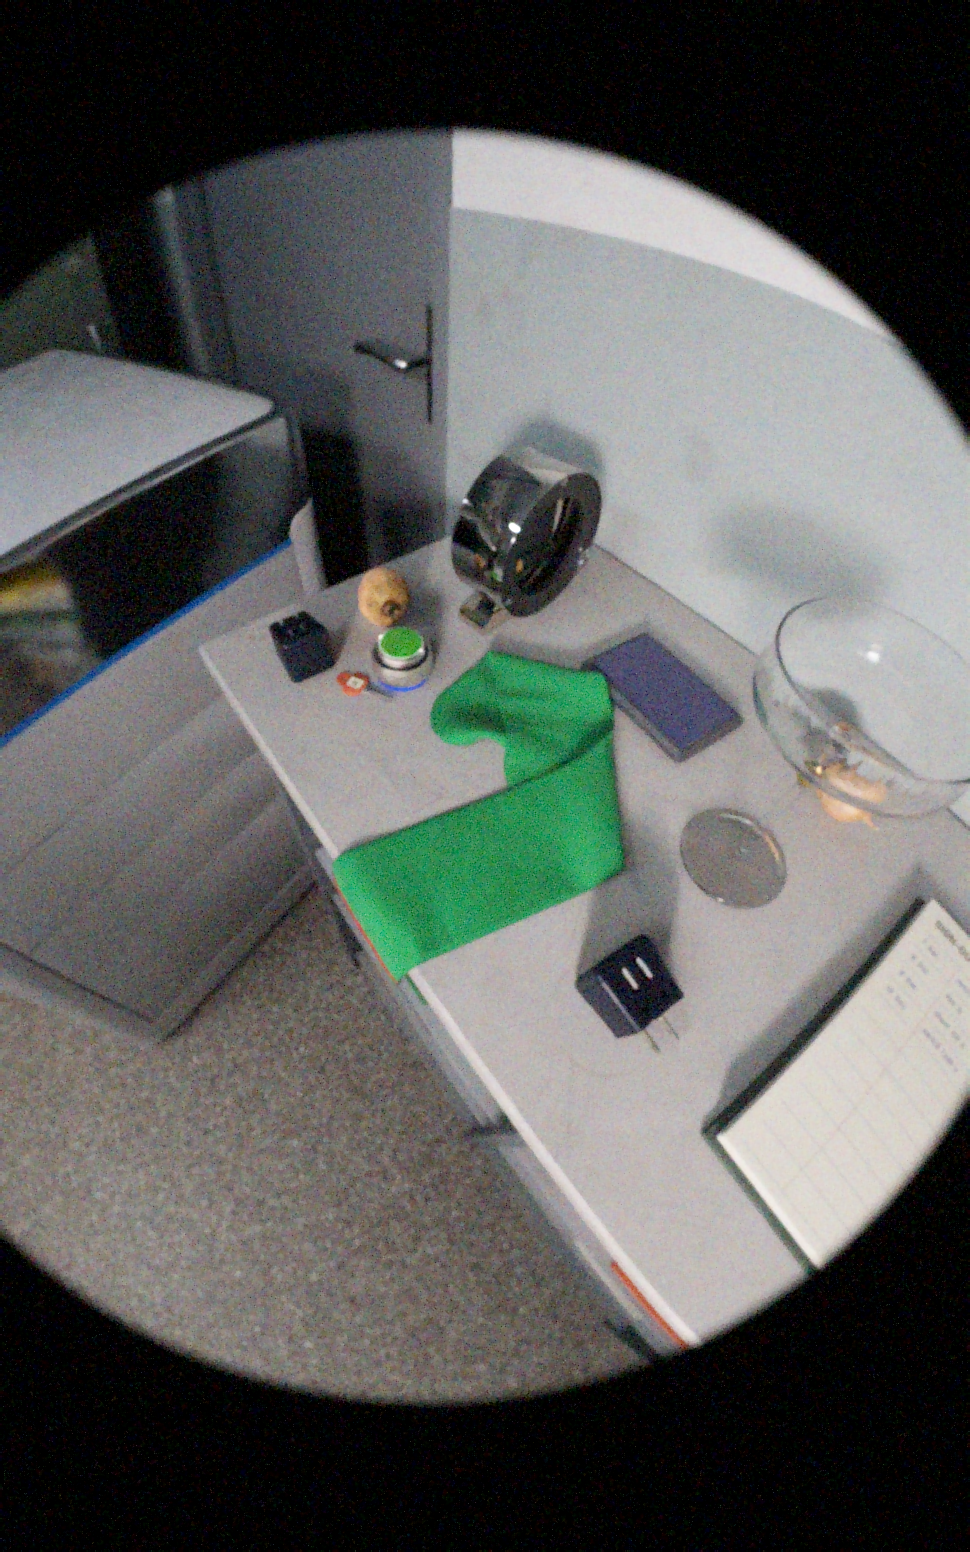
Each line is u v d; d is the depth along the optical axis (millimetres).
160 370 727
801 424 330
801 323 292
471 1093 721
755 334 321
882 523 318
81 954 784
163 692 680
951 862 334
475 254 467
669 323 365
